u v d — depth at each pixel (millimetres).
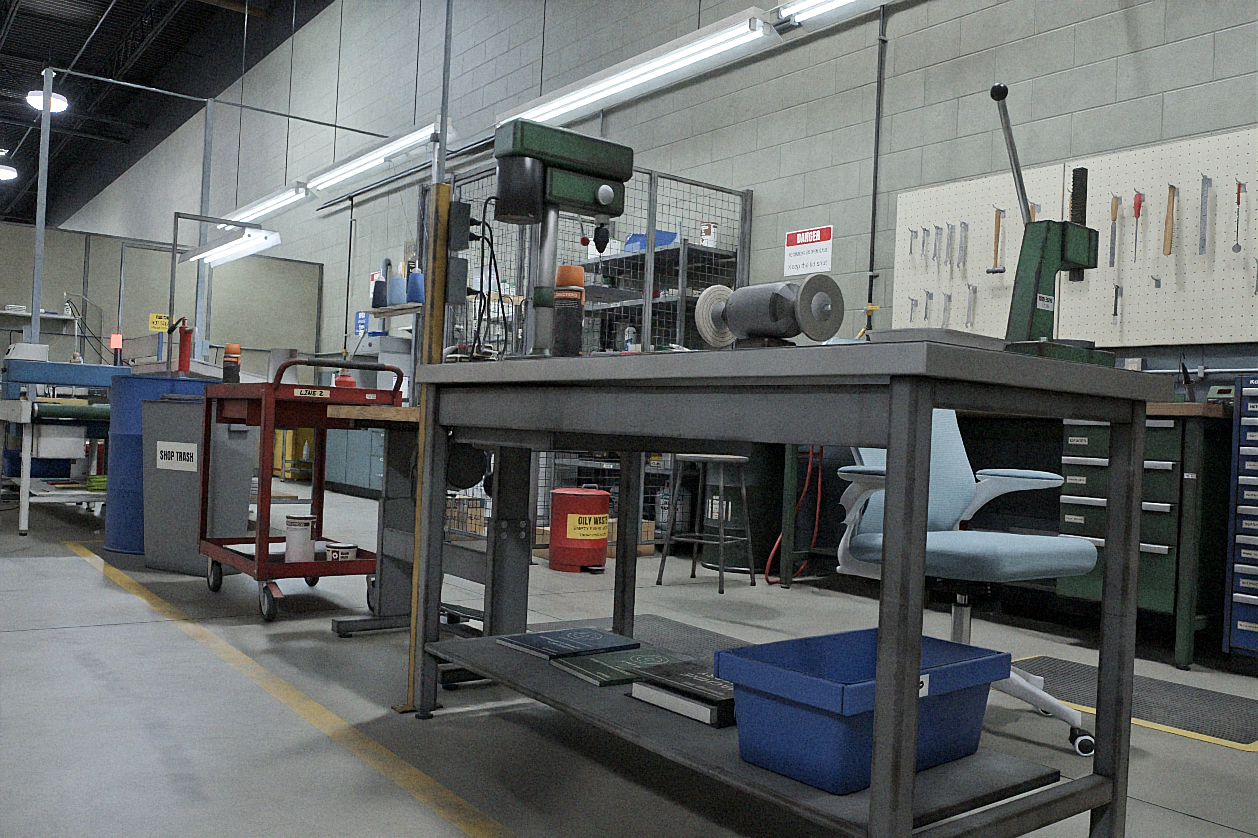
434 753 2236
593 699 2027
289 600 3986
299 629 3457
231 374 4011
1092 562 2552
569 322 2125
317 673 2880
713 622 3941
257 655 3057
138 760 2092
